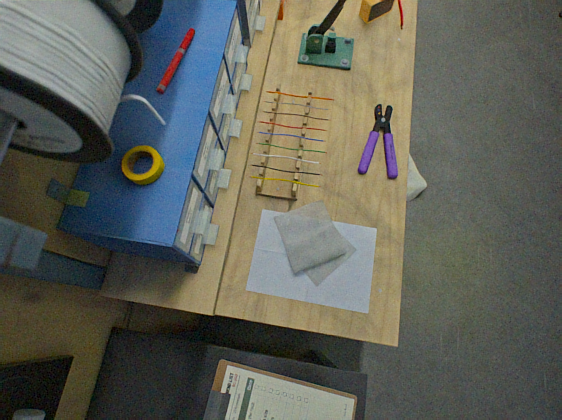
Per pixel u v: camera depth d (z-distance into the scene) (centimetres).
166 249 53.8
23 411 52.8
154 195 53.5
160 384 82.2
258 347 167.8
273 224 91.4
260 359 83.2
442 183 190.8
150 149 53.8
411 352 165.0
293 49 108.7
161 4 30.6
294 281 86.6
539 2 227.5
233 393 80.7
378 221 90.7
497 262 176.7
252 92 79.5
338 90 103.6
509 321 167.8
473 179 190.9
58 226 52.4
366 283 85.9
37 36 20.7
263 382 81.3
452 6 228.8
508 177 190.6
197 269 67.1
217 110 63.3
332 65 105.1
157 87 59.7
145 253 63.5
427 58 216.6
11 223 23.3
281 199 93.5
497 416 155.7
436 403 158.1
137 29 33.9
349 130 99.3
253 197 93.9
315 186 88.5
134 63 29.1
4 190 42.7
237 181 72.8
